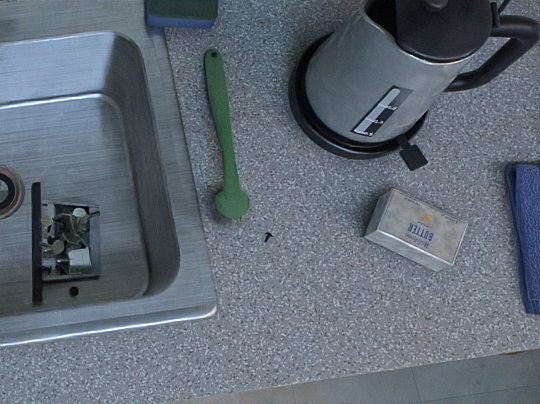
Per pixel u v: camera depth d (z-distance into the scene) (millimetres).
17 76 1067
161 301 885
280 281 893
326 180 929
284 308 884
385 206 879
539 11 994
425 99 812
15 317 881
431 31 738
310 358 867
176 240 908
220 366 866
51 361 868
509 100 958
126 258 1075
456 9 744
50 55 1025
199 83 967
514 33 762
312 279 894
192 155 939
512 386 1737
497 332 875
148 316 879
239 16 994
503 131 946
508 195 921
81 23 990
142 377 863
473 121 950
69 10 996
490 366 1750
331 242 906
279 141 944
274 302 886
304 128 938
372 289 890
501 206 918
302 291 890
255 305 885
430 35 737
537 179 904
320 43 961
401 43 741
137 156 1066
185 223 912
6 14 994
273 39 984
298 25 990
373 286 891
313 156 938
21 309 1055
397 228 870
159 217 975
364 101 836
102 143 1125
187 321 879
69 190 1105
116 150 1122
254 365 866
